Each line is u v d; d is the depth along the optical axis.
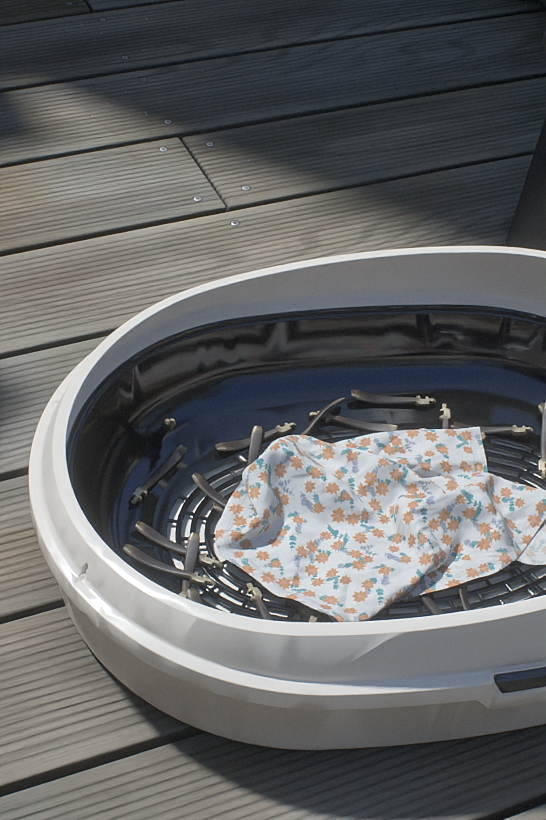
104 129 1.667
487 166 1.684
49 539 1.083
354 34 1.879
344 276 1.303
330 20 1.897
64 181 1.587
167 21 1.857
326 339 1.319
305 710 1.036
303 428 1.303
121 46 1.803
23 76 1.734
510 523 1.234
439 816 1.064
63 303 1.441
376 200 1.614
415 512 1.197
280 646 0.998
